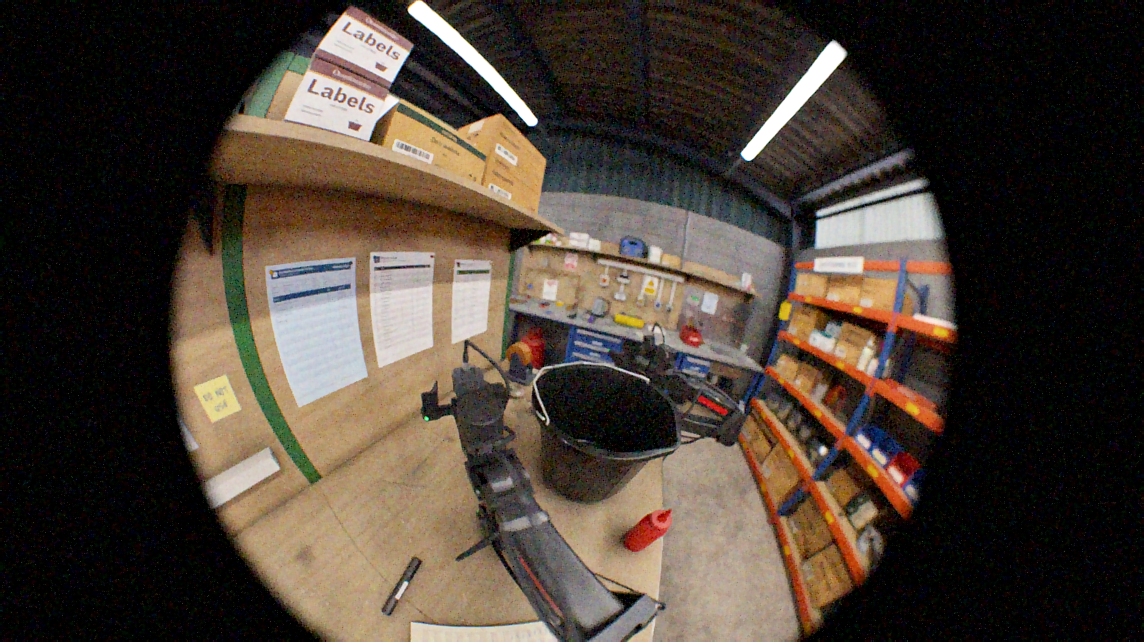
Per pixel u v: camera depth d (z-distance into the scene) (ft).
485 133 1.185
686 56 1.874
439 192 1.112
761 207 5.940
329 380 0.896
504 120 1.171
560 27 1.926
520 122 7.565
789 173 3.524
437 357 2.096
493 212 1.799
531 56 3.174
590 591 0.306
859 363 1.420
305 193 0.449
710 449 5.311
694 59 1.847
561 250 8.878
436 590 0.432
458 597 0.440
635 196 8.072
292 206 0.402
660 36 1.545
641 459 0.910
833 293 2.436
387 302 1.363
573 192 8.848
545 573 0.360
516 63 3.760
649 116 5.362
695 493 3.728
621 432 1.841
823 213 3.301
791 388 3.562
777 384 5.487
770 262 5.906
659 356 1.996
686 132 5.364
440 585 0.474
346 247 0.883
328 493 0.611
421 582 0.441
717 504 3.236
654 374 2.051
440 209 1.599
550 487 1.458
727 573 1.422
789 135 2.135
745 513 2.702
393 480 1.055
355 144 0.350
